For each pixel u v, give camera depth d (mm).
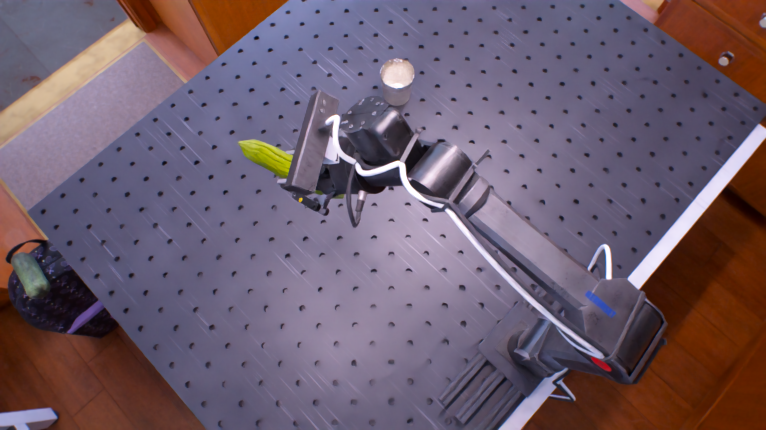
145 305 1011
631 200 1061
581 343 509
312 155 585
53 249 1367
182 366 974
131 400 1654
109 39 2073
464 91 1145
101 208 1074
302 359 975
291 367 971
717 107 1123
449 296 1007
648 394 1635
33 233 1832
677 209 1053
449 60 1170
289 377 965
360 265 1028
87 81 2017
